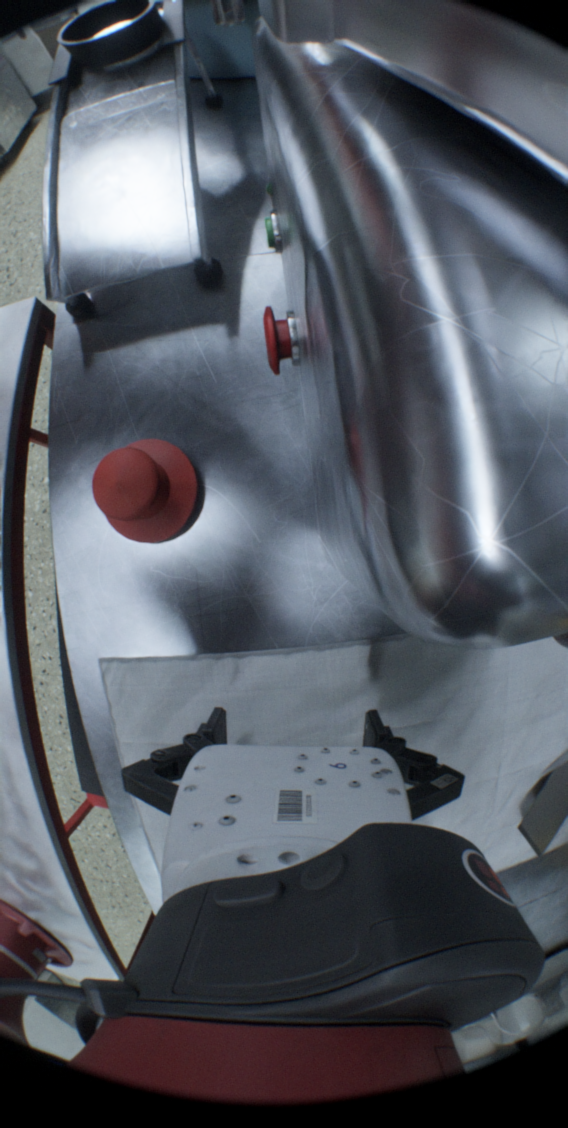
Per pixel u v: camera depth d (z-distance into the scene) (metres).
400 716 0.284
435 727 0.283
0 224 1.252
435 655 0.283
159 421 0.296
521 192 0.053
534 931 0.270
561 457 0.053
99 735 0.299
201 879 0.098
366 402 0.070
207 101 0.289
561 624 0.061
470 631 0.063
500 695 0.280
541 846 0.243
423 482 0.061
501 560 0.057
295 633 0.290
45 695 1.216
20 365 0.320
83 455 0.300
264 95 0.106
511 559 0.057
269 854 0.097
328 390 0.098
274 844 0.097
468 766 0.281
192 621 0.295
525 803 0.276
